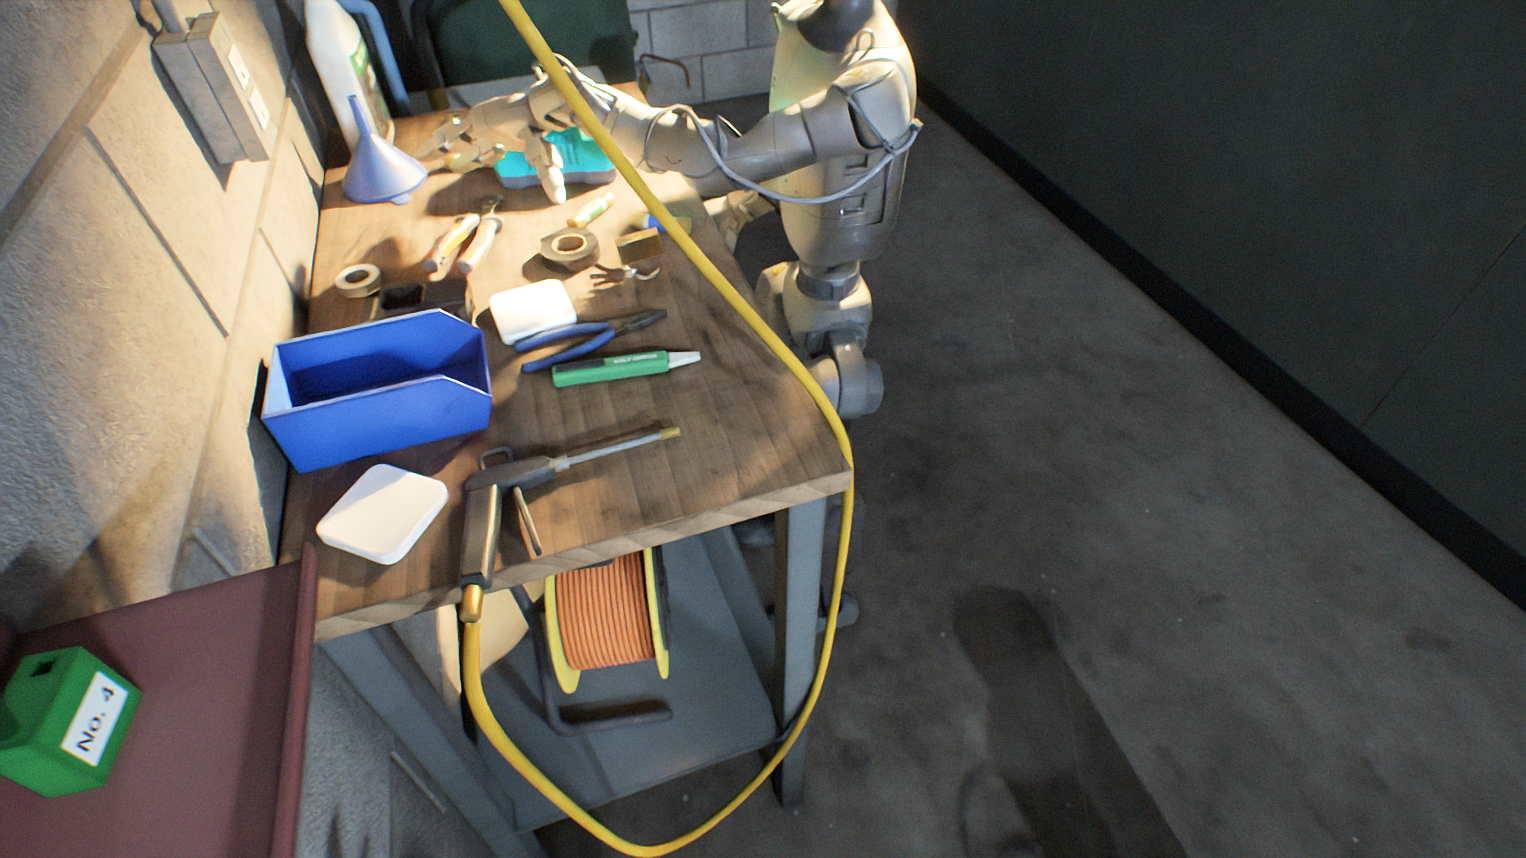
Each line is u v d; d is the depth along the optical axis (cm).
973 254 250.8
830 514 130.6
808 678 101.0
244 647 36.0
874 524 175.7
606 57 235.6
